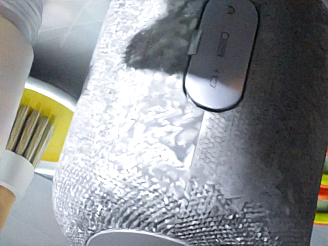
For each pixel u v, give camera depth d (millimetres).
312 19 262
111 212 232
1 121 300
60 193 249
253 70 241
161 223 226
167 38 252
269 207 224
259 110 235
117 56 260
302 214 233
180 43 248
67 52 372
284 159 232
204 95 234
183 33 250
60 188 249
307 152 241
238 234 222
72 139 254
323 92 256
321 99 254
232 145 227
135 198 226
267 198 224
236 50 243
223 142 227
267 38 249
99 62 270
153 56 249
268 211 223
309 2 263
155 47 251
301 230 232
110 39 272
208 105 232
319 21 264
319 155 249
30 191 479
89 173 236
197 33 247
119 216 231
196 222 222
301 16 259
